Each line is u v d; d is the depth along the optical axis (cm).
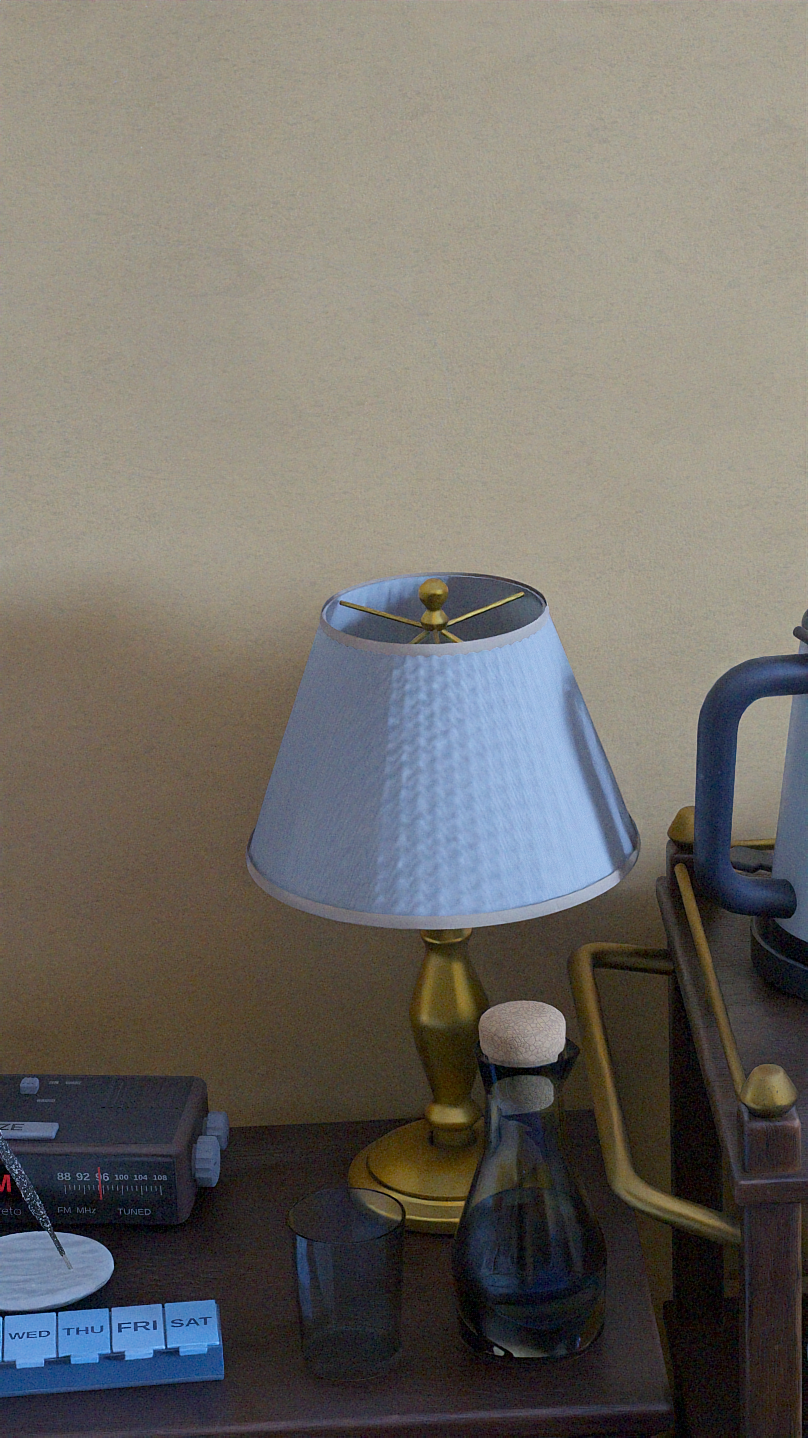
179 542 236.9
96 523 236.2
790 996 222.8
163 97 227.1
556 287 232.1
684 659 240.9
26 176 228.4
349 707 218.2
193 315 231.8
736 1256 256.1
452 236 230.7
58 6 224.9
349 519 236.8
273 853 222.6
